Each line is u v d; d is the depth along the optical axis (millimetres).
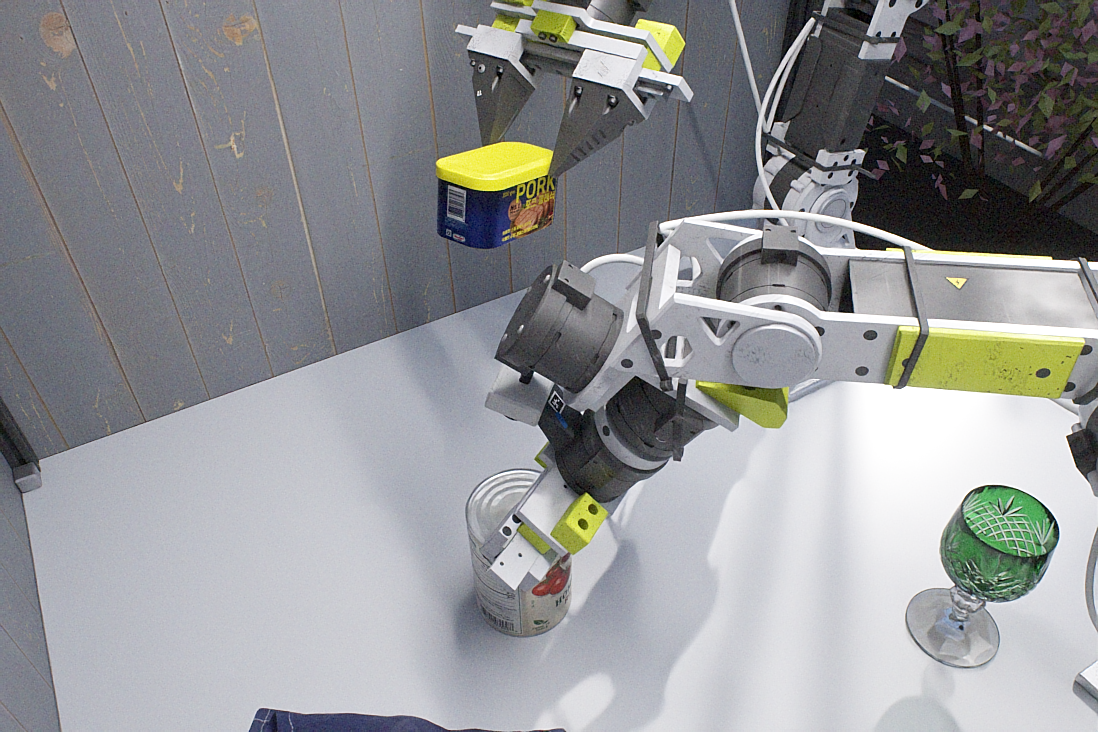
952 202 2757
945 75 2981
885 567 747
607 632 704
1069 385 435
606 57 571
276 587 738
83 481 826
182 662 688
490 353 955
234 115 748
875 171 2681
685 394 483
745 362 450
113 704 663
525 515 546
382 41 776
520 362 496
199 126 739
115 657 691
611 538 772
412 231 911
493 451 849
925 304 442
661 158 1030
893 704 657
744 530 777
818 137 831
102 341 808
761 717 651
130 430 874
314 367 941
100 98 688
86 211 733
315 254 869
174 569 752
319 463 840
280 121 772
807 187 847
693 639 698
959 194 2792
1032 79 2715
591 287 488
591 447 547
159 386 867
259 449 854
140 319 815
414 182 878
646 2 598
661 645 695
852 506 795
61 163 701
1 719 539
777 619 711
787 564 750
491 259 988
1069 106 2613
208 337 862
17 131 672
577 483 572
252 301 864
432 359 948
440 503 802
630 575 743
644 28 593
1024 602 720
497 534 546
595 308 494
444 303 991
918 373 440
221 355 882
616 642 697
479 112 635
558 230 1014
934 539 768
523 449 850
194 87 718
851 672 676
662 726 646
